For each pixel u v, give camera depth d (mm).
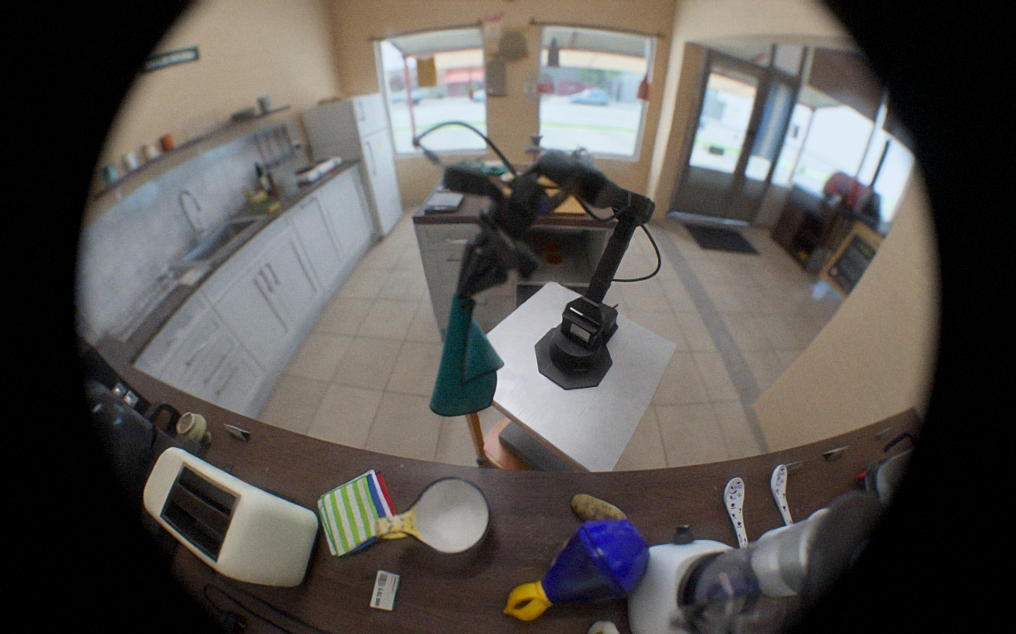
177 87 868
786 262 2648
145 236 919
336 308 2144
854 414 673
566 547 330
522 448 1064
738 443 1265
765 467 430
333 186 2043
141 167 718
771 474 416
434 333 1950
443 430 1434
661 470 466
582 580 276
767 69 2003
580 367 699
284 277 1624
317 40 1965
